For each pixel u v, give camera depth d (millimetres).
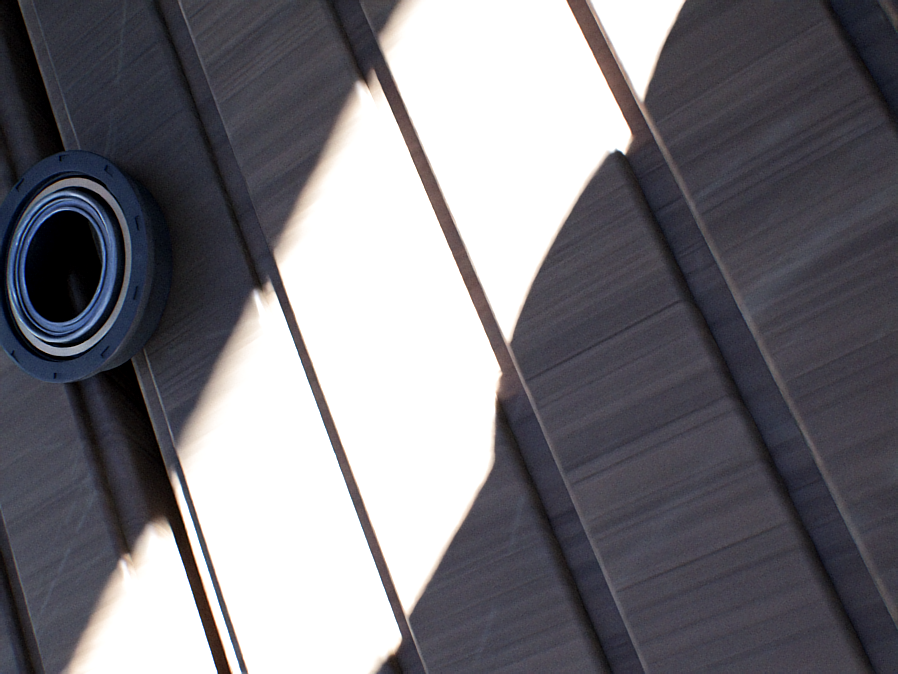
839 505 107
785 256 111
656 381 117
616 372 119
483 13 131
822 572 108
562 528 124
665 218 120
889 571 104
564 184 124
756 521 111
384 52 138
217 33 152
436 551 129
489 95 130
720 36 116
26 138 175
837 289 108
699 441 114
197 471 149
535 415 126
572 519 123
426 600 130
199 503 148
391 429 134
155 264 149
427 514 130
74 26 167
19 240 160
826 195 109
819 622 107
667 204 120
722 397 113
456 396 129
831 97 110
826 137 110
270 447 143
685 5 118
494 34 130
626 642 119
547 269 124
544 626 122
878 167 107
